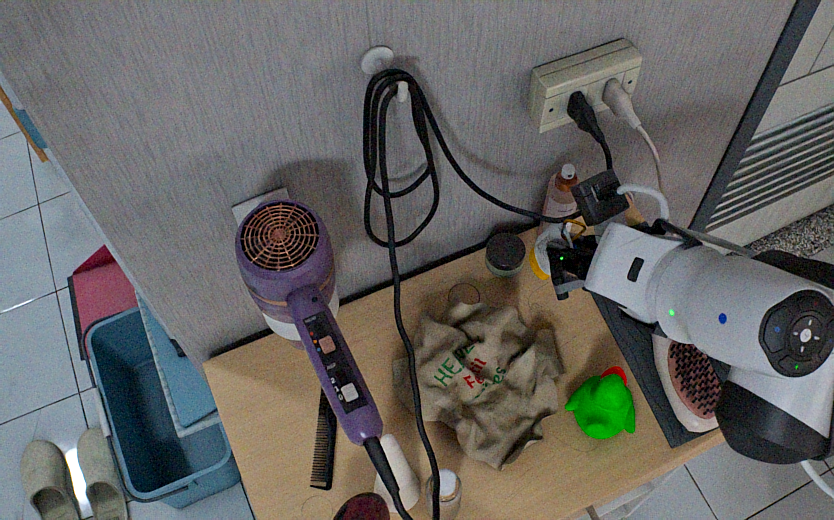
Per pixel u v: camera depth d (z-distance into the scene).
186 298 0.878
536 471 0.894
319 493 0.886
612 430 0.886
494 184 0.966
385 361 0.969
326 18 0.634
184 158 0.695
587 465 0.896
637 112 0.971
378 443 0.609
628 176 1.106
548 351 0.916
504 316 0.921
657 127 1.025
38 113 0.578
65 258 1.946
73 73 0.564
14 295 1.893
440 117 0.810
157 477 1.631
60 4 0.512
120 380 1.693
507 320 0.922
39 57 0.538
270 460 0.907
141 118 0.633
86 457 1.615
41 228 1.996
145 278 0.814
